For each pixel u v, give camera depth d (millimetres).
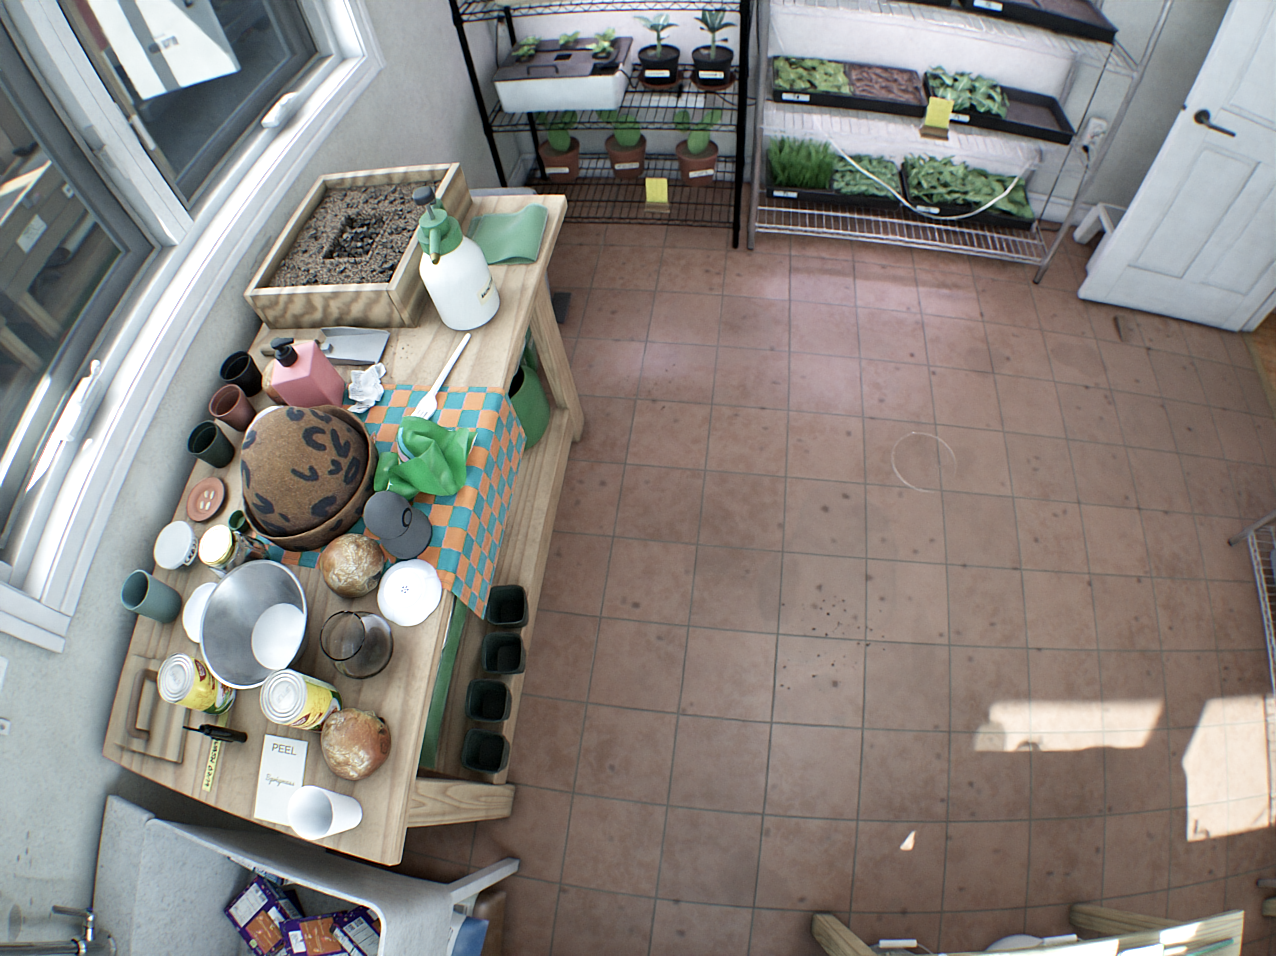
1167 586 1727
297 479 854
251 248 1146
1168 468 1917
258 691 843
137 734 766
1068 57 1808
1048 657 1665
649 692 1696
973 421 2035
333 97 1283
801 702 1663
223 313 1099
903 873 1435
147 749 783
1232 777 1424
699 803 1556
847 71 2022
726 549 1875
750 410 2088
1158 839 1381
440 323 1146
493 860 1500
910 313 2257
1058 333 2200
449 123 1925
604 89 1918
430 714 1410
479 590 1029
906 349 2180
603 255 2453
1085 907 1280
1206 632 1644
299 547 925
